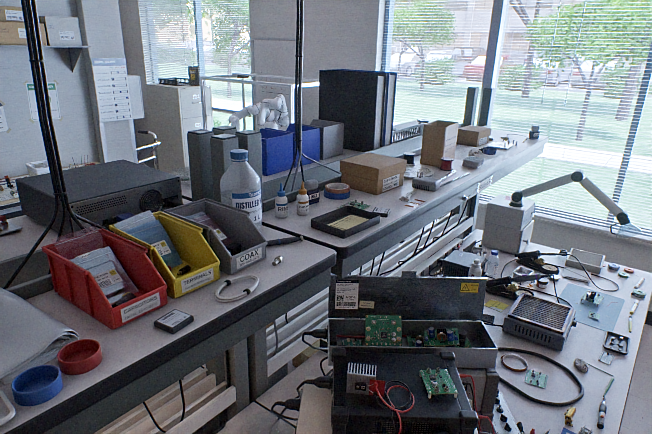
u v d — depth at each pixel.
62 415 0.598
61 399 0.600
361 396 0.991
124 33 6.294
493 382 1.195
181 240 0.948
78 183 1.141
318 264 0.985
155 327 0.752
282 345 1.545
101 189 1.101
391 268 2.080
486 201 3.924
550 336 1.679
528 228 2.465
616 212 2.177
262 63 4.909
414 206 1.333
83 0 3.559
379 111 1.922
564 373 1.576
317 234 1.126
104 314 0.743
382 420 0.945
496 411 1.343
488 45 2.510
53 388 0.600
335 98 1.979
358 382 0.985
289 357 1.535
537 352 1.680
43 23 3.297
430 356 1.122
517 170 3.602
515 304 1.831
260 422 1.348
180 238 0.949
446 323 1.303
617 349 1.702
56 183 0.894
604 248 3.384
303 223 1.192
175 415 1.246
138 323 0.762
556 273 2.227
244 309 0.831
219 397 1.308
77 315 0.780
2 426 0.557
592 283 2.178
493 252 2.168
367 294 1.285
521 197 2.376
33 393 0.583
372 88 1.866
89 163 3.916
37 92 0.827
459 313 1.300
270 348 1.589
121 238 0.855
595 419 1.384
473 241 2.369
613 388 1.512
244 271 0.940
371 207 1.318
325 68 4.453
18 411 0.579
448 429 0.949
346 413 0.937
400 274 2.083
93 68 3.722
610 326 1.843
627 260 3.314
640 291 2.082
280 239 1.060
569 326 1.721
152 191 1.158
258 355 1.399
